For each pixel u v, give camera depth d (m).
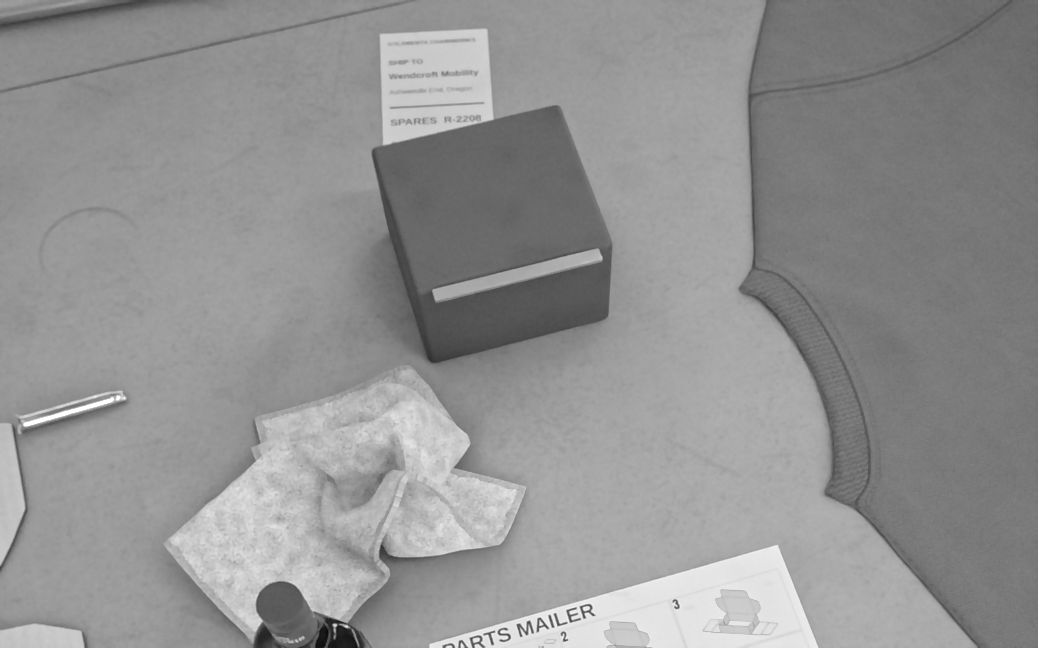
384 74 0.786
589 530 0.677
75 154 0.761
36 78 0.782
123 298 0.725
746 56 0.797
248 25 0.800
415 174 0.668
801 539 0.676
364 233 0.744
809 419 0.703
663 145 0.770
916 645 0.656
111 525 0.674
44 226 0.742
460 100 0.780
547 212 0.660
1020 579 0.665
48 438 0.692
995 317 0.724
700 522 0.679
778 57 0.790
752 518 0.681
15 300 0.723
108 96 0.778
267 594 0.471
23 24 0.797
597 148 0.769
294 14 0.804
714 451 0.695
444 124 0.773
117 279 0.730
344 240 0.742
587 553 0.672
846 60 0.791
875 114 0.776
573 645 0.652
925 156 0.765
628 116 0.778
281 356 0.713
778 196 0.752
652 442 0.696
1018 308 0.726
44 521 0.674
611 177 0.761
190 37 0.796
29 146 0.763
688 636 0.655
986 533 0.674
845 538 0.677
